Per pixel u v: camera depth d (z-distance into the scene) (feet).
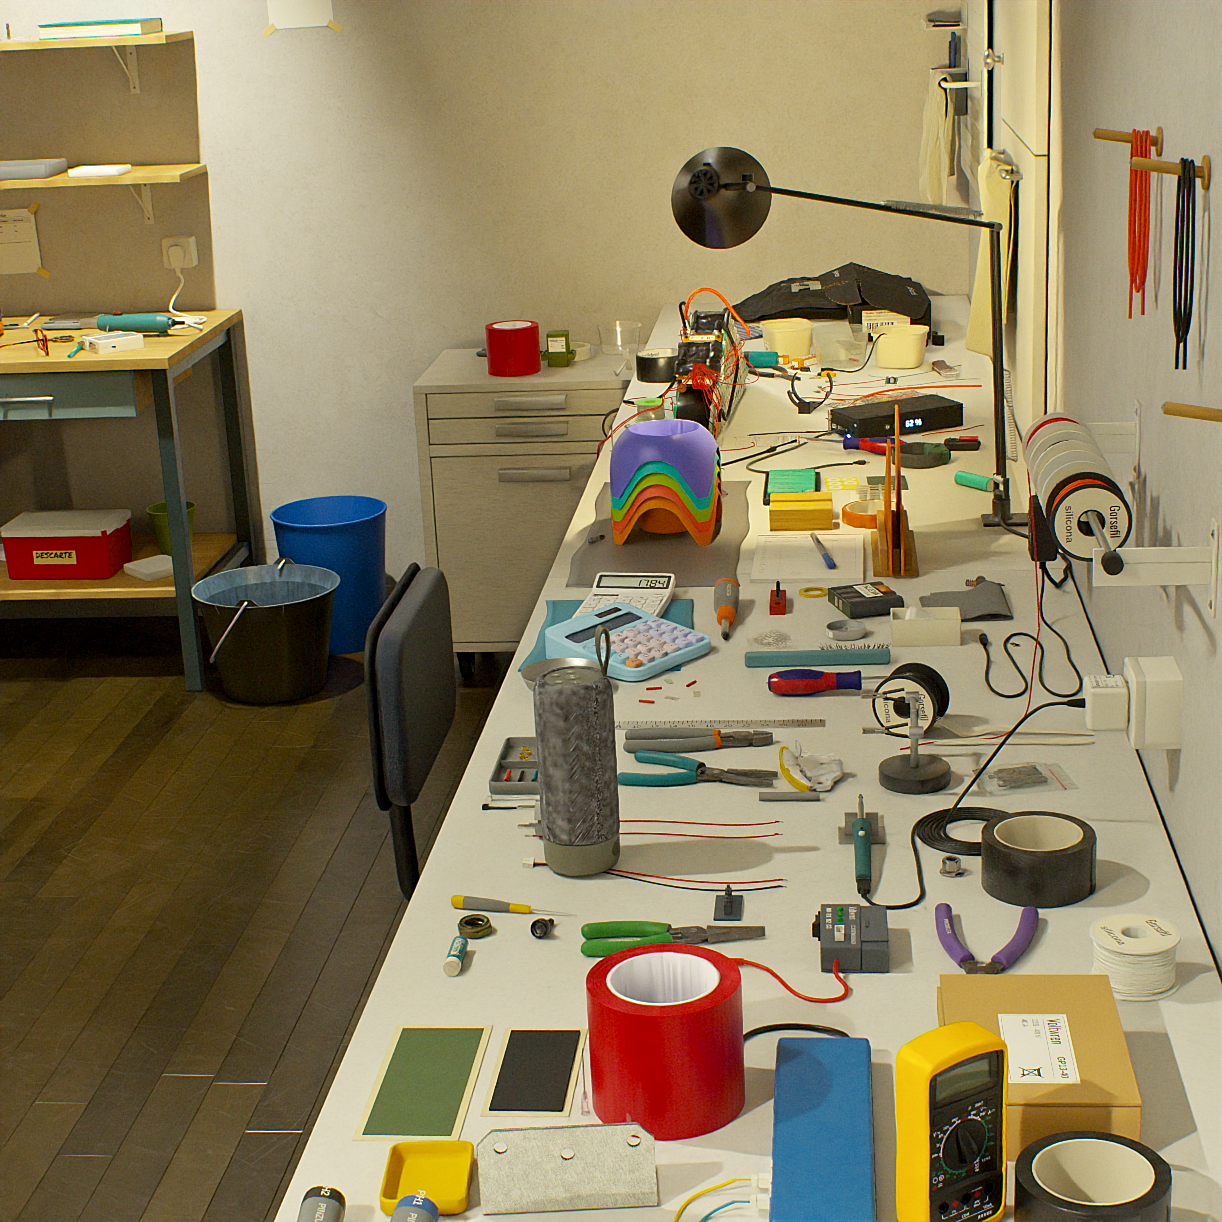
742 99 15.834
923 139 14.202
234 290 16.627
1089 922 6.055
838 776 7.112
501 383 14.720
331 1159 5.056
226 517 17.197
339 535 15.979
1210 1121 5.036
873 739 7.482
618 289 16.347
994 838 6.238
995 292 9.732
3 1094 10.228
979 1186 4.623
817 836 6.712
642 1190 4.782
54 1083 10.307
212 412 16.942
